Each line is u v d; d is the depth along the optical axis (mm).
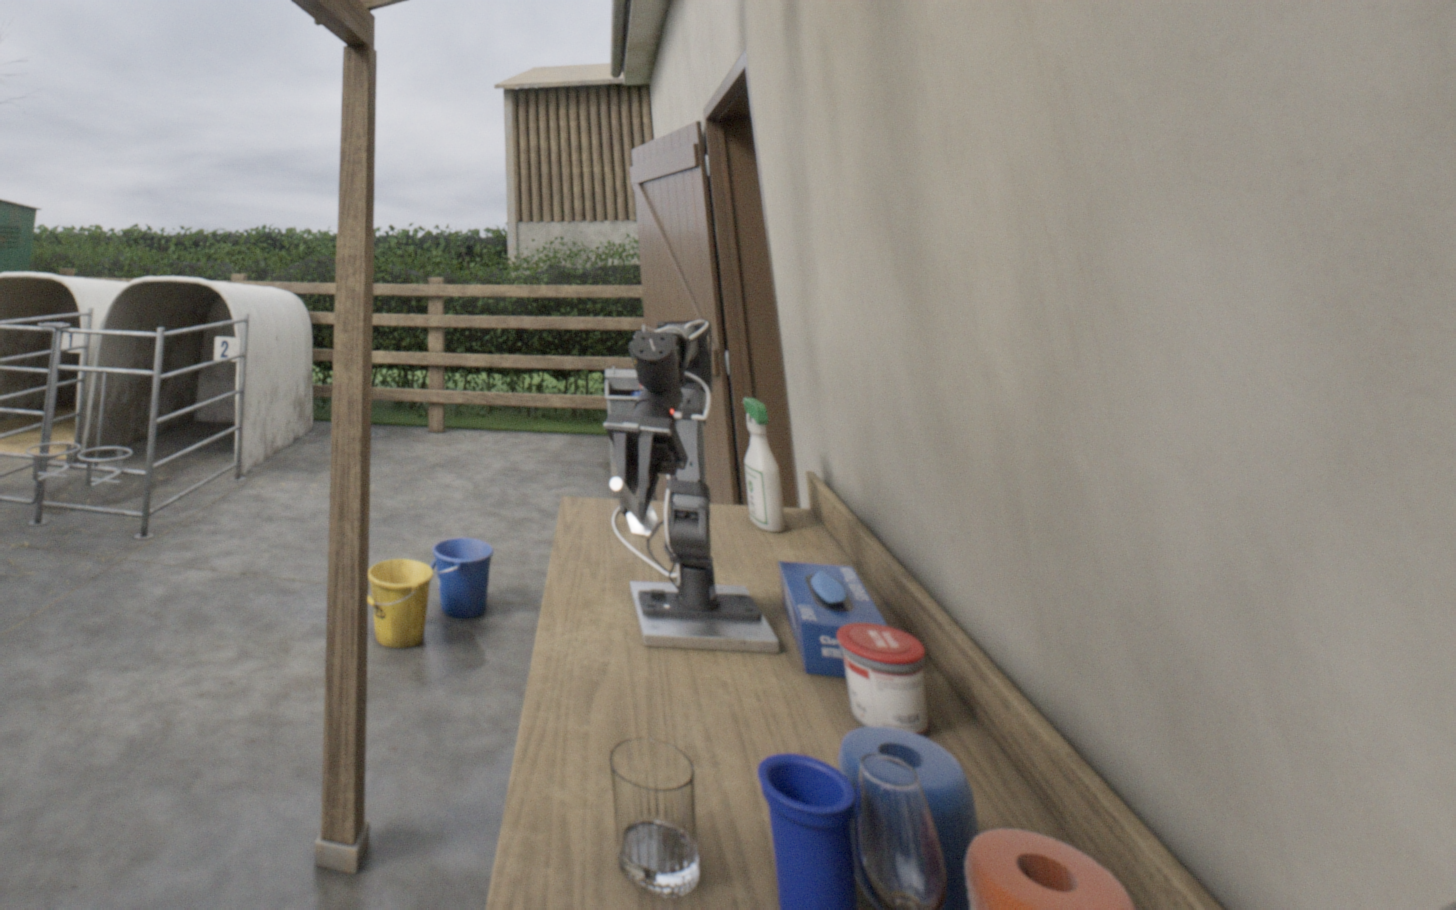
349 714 1851
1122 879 644
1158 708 648
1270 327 520
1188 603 609
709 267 3204
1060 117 761
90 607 3072
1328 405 478
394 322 6524
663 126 5557
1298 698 506
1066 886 558
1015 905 532
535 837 748
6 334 6148
